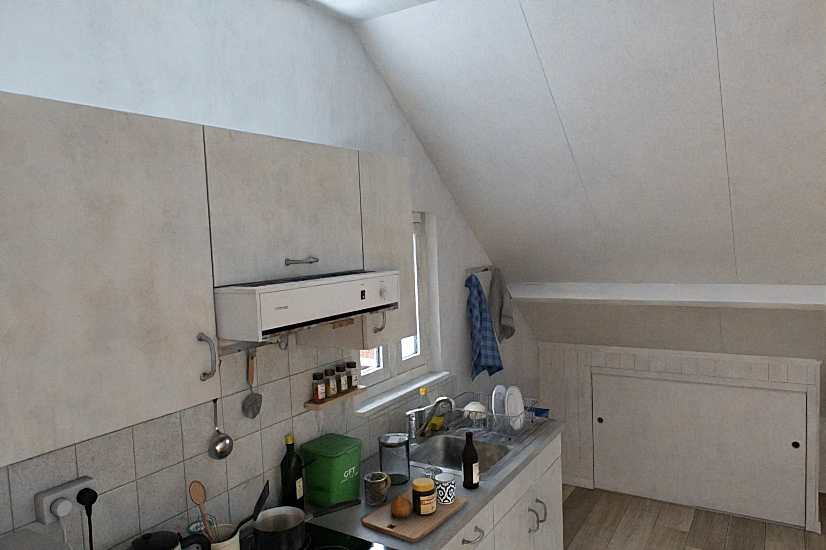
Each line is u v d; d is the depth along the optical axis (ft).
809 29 6.036
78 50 4.773
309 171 5.537
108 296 3.884
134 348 4.042
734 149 7.569
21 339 3.439
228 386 6.055
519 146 8.707
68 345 3.667
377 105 8.316
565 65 7.293
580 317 12.339
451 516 6.345
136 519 5.193
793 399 11.318
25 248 3.456
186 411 5.627
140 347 4.080
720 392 11.989
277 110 6.663
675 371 12.326
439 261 9.850
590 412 13.325
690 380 12.144
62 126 3.631
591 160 8.497
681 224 9.038
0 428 3.349
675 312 11.093
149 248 4.135
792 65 6.408
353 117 7.850
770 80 6.631
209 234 4.570
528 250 10.875
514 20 6.989
